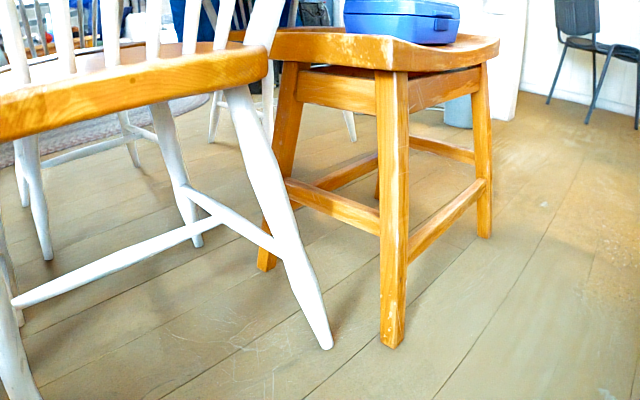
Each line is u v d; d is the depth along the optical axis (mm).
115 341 576
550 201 1026
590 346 532
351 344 587
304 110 2022
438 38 586
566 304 633
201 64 314
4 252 510
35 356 521
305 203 639
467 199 714
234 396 495
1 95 209
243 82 355
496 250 813
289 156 655
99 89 258
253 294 701
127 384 498
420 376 522
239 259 805
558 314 612
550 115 2042
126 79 271
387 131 490
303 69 583
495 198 1051
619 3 2006
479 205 832
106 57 279
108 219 961
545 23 2463
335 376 530
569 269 730
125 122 1187
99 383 493
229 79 339
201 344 584
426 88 538
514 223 919
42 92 228
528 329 588
